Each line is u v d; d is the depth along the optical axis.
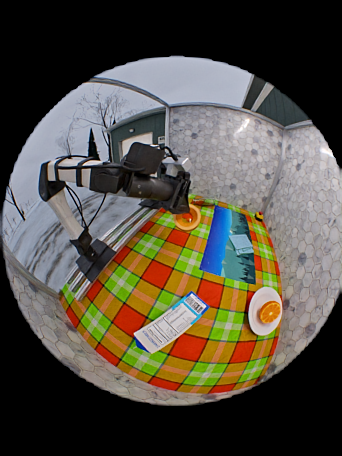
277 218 0.510
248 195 0.757
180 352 0.163
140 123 2.380
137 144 0.130
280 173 0.440
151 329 0.181
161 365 0.114
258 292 0.278
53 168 0.079
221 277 0.384
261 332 0.144
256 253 0.471
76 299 0.212
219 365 0.096
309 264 0.144
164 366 0.111
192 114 0.457
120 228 0.589
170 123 0.573
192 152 0.725
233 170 0.686
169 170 0.222
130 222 0.588
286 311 0.159
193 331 0.226
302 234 0.235
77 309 0.197
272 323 0.155
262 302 0.259
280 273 0.344
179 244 0.518
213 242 0.533
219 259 0.453
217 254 0.475
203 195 0.969
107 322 0.210
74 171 0.118
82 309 0.209
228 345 0.161
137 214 0.652
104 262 0.368
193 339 0.202
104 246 0.421
